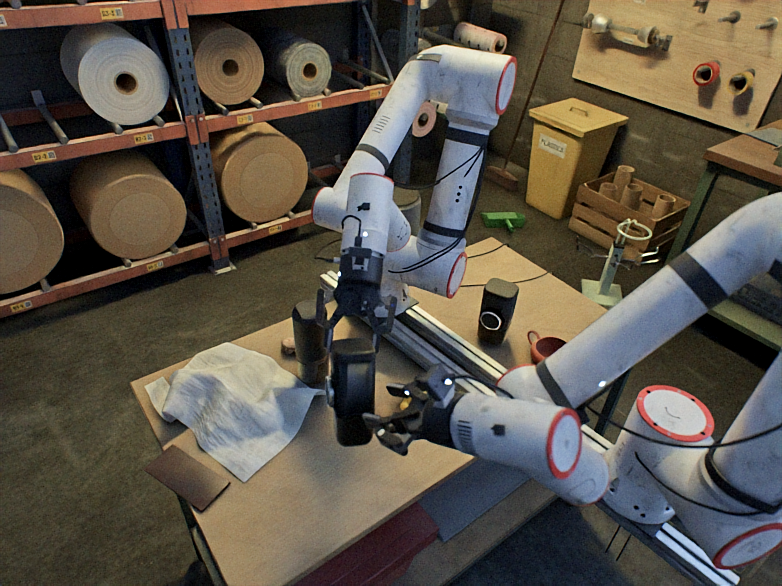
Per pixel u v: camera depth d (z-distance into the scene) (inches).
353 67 124.18
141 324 101.11
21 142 102.02
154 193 99.87
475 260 67.21
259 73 102.64
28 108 97.40
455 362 53.12
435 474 43.23
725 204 119.12
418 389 31.89
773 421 27.07
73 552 68.20
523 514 64.89
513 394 31.02
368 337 55.43
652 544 38.91
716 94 112.52
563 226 135.49
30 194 89.70
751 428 28.28
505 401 26.79
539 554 70.12
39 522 71.06
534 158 135.89
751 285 98.32
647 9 117.80
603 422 64.73
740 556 31.83
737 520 30.28
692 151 120.90
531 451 24.47
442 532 62.24
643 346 28.47
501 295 51.17
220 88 99.78
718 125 115.01
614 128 128.53
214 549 37.95
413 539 52.56
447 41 134.02
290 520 39.78
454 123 46.78
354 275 35.89
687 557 37.30
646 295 28.45
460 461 44.27
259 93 123.91
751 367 98.75
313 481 42.32
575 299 61.82
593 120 126.11
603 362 28.92
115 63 87.04
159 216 102.57
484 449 26.43
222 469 42.85
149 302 106.14
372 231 36.56
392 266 51.29
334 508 40.63
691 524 32.60
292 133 134.02
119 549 68.63
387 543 52.07
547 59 142.45
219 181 107.70
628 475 38.11
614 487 39.74
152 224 102.56
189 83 92.56
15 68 96.06
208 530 38.99
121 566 67.04
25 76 97.42
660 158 127.12
